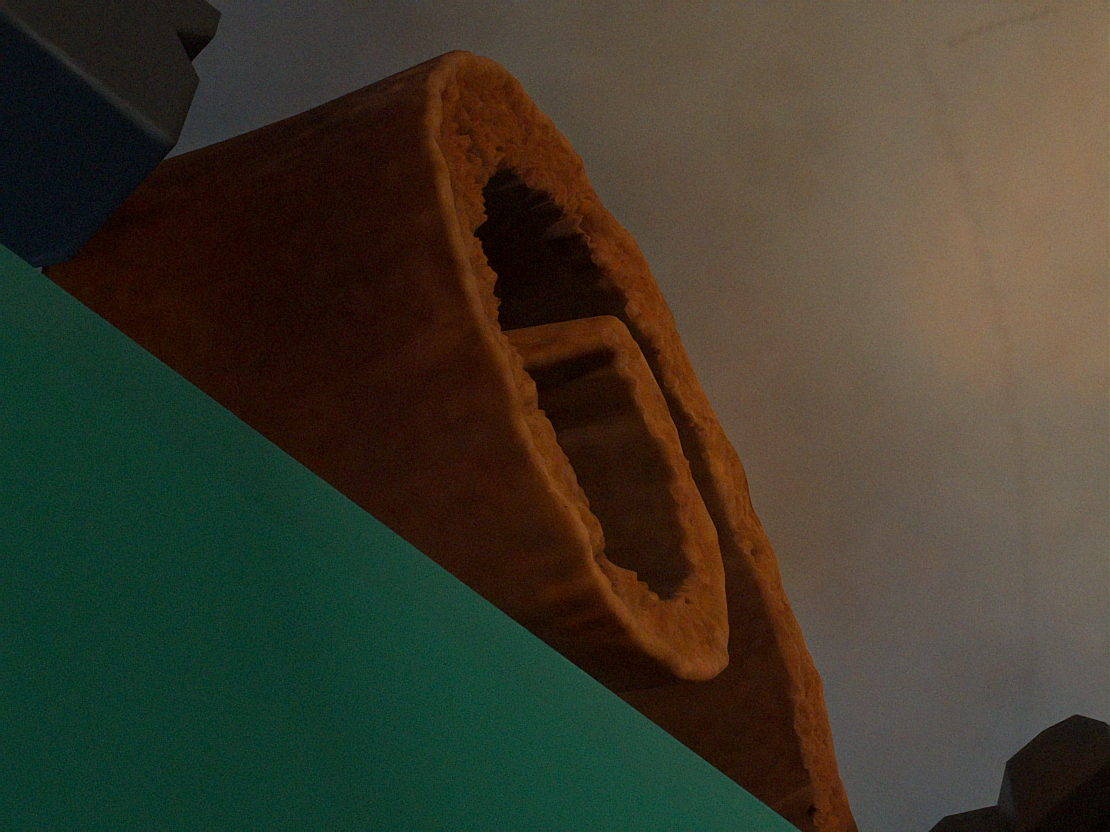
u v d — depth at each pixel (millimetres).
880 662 161
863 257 158
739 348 158
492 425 115
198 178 122
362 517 82
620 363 140
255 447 80
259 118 156
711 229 157
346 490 116
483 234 140
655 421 143
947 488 160
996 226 157
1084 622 161
